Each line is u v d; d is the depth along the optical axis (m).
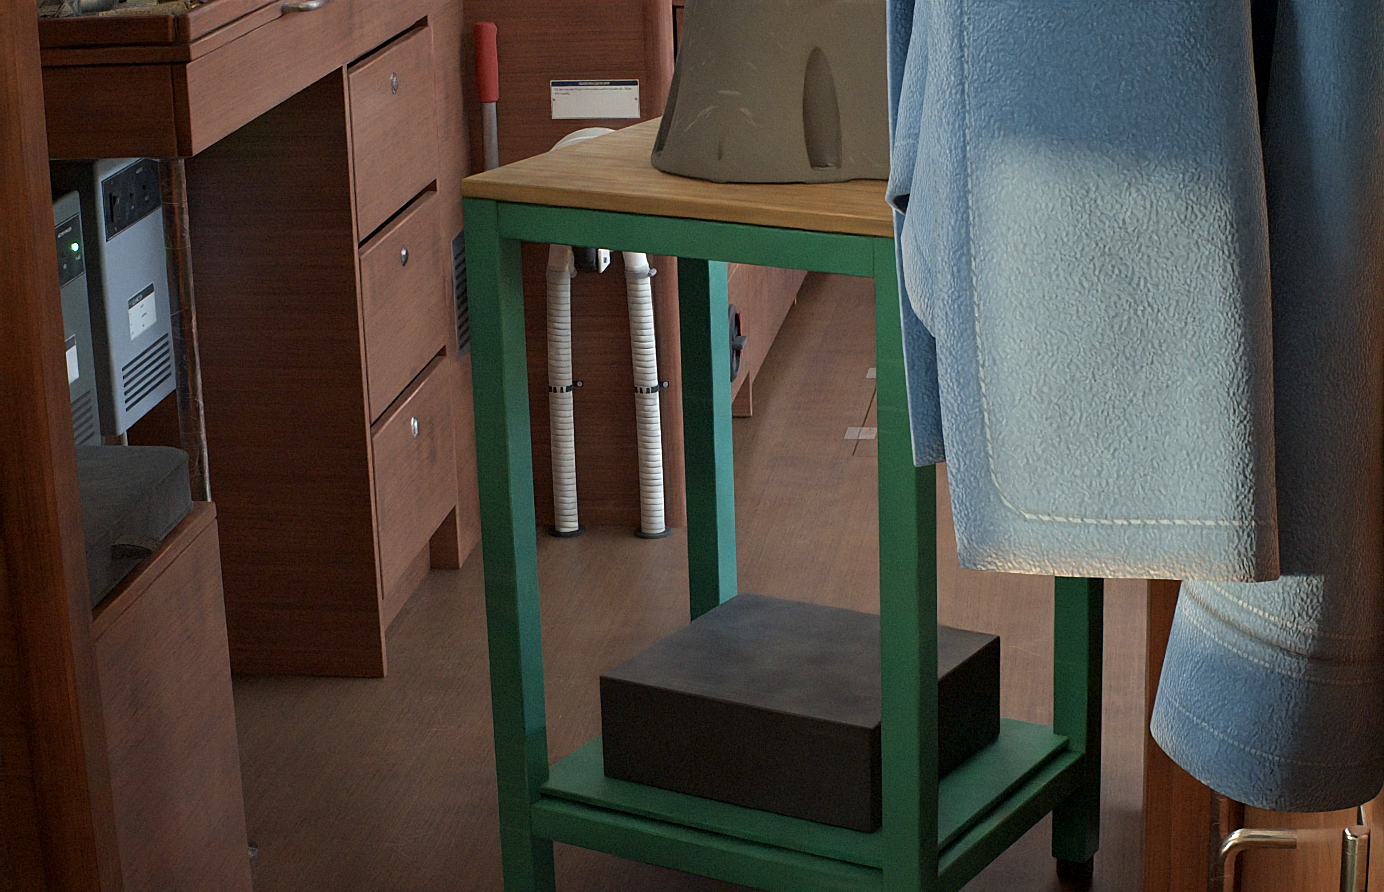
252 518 3.256
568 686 3.248
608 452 3.773
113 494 2.401
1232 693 0.750
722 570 2.840
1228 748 0.752
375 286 3.224
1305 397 0.727
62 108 2.595
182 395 2.686
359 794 2.968
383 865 2.797
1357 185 0.713
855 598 3.498
